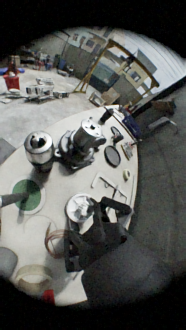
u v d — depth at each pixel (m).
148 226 0.194
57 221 0.122
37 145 0.062
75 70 2.441
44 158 0.077
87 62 1.806
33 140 0.055
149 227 0.187
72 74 2.641
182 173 0.181
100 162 0.251
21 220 0.078
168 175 0.250
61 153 0.158
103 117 0.331
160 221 0.167
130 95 3.157
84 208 0.122
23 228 0.073
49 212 0.120
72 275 0.064
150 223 0.196
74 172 0.186
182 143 0.221
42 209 0.114
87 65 2.013
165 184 0.244
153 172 0.351
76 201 0.147
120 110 0.826
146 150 0.512
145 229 0.194
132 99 3.339
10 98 0.443
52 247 0.088
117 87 3.026
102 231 0.061
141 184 0.384
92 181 0.210
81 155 0.171
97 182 0.220
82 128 0.113
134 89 2.662
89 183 0.203
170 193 0.199
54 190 0.144
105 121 0.362
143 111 1.142
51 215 0.120
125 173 0.302
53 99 1.087
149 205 0.259
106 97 2.545
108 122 0.409
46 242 0.087
